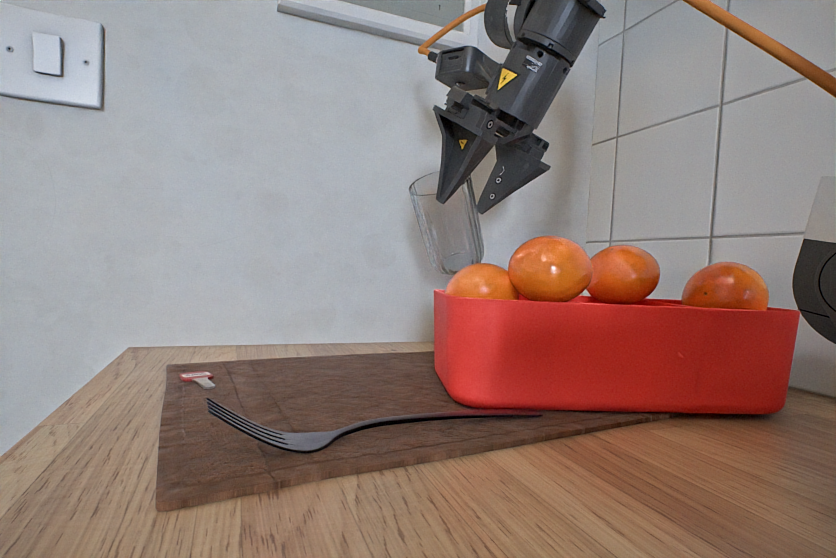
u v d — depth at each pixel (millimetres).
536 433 275
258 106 525
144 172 487
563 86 677
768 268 465
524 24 399
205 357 456
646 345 314
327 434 248
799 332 438
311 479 209
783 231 453
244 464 216
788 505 209
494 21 444
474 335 307
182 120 498
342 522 178
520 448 261
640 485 222
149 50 483
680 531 183
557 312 307
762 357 322
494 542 170
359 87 567
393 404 319
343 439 252
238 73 516
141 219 489
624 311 310
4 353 453
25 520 170
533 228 672
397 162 590
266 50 525
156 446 240
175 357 450
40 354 464
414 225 603
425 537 171
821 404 387
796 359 439
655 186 593
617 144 654
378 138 579
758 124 478
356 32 561
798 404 384
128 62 477
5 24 432
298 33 537
